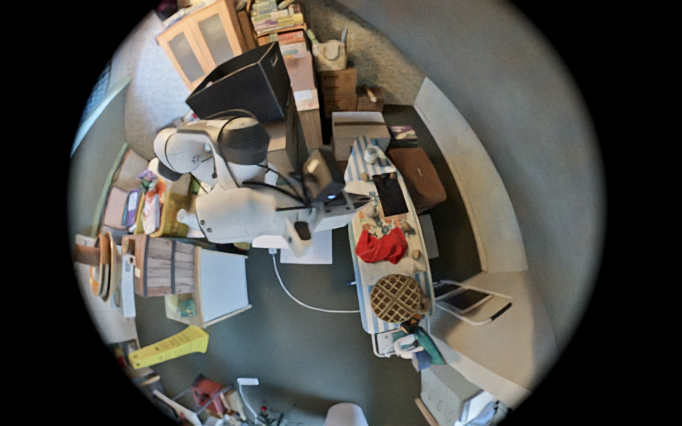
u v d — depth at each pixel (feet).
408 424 2.065
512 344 0.796
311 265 4.671
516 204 2.421
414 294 1.433
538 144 0.564
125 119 3.192
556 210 0.564
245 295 3.989
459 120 4.759
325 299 4.295
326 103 6.130
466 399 1.104
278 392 2.891
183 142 0.701
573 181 0.271
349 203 0.989
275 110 2.162
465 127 4.565
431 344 1.225
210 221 0.567
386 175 2.592
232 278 3.626
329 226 0.994
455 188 5.686
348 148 4.099
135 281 1.132
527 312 1.115
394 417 2.345
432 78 4.319
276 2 2.086
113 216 3.127
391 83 6.323
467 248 4.767
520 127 0.740
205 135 0.635
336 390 3.041
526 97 0.418
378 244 2.149
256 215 0.682
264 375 3.150
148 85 2.797
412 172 3.728
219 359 3.173
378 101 6.237
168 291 1.624
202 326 1.997
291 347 3.665
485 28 0.290
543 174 0.659
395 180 2.562
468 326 1.789
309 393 2.960
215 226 0.580
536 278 1.522
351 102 6.248
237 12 1.967
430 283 1.968
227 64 2.018
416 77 5.874
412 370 3.237
